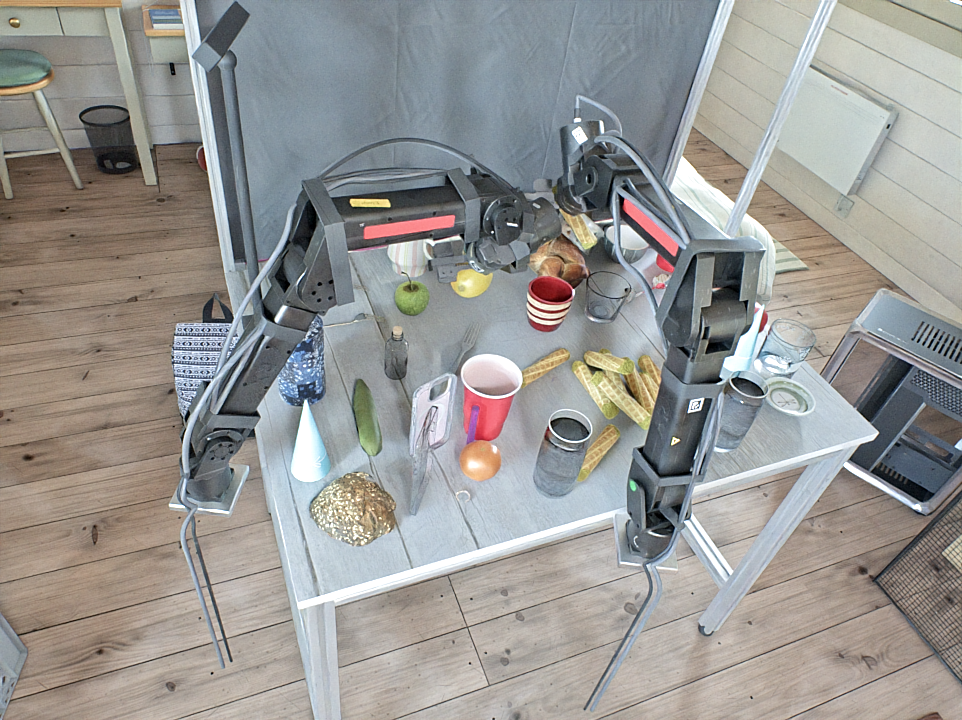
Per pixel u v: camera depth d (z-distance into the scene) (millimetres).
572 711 1583
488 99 1332
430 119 1311
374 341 1244
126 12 2881
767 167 3734
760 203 3578
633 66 1401
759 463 1137
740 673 1698
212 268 2629
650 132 1537
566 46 1321
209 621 1060
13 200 2802
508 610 1746
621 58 1378
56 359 2191
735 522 2037
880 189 3136
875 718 1656
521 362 1250
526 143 1435
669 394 826
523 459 1083
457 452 1077
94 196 2892
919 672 1756
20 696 1469
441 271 1036
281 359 850
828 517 2093
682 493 904
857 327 1985
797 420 1224
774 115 1257
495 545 964
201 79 1089
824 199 3426
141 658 1555
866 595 1906
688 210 798
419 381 1183
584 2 1273
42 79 2636
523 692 1601
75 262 2558
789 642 1774
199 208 2920
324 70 1177
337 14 1124
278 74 1155
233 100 945
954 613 1728
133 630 1599
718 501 2088
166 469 1935
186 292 2507
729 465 1126
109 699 1486
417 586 1765
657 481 868
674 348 802
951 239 2874
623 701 1613
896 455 2178
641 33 1357
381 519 942
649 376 1226
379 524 939
